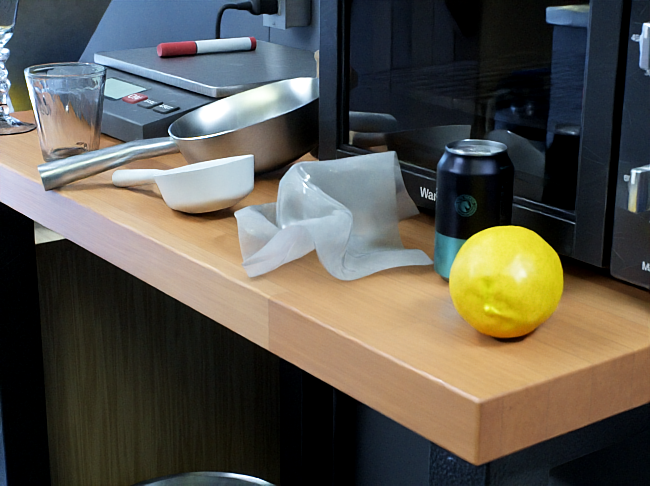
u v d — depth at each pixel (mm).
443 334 851
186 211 1117
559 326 867
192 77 1434
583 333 855
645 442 1456
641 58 827
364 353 836
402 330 858
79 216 1171
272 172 1280
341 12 1126
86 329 1726
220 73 1461
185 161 1323
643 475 1468
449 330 859
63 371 1721
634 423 913
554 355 817
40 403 1591
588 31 895
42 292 1671
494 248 818
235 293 961
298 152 1226
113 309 1744
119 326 1756
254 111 1303
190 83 1414
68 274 1688
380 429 1883
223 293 976
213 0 2055
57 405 1728
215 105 1291
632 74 867
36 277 1544
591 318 883
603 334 853
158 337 1800
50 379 1712
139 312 1770
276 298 919
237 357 1895
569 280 961
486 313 812
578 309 900
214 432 1905
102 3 1924
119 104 1421
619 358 820
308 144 1228
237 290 958
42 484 1623
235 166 1078
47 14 1880
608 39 877
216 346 1866
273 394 1956
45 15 1879
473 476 829
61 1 1880
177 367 1833
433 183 1058
